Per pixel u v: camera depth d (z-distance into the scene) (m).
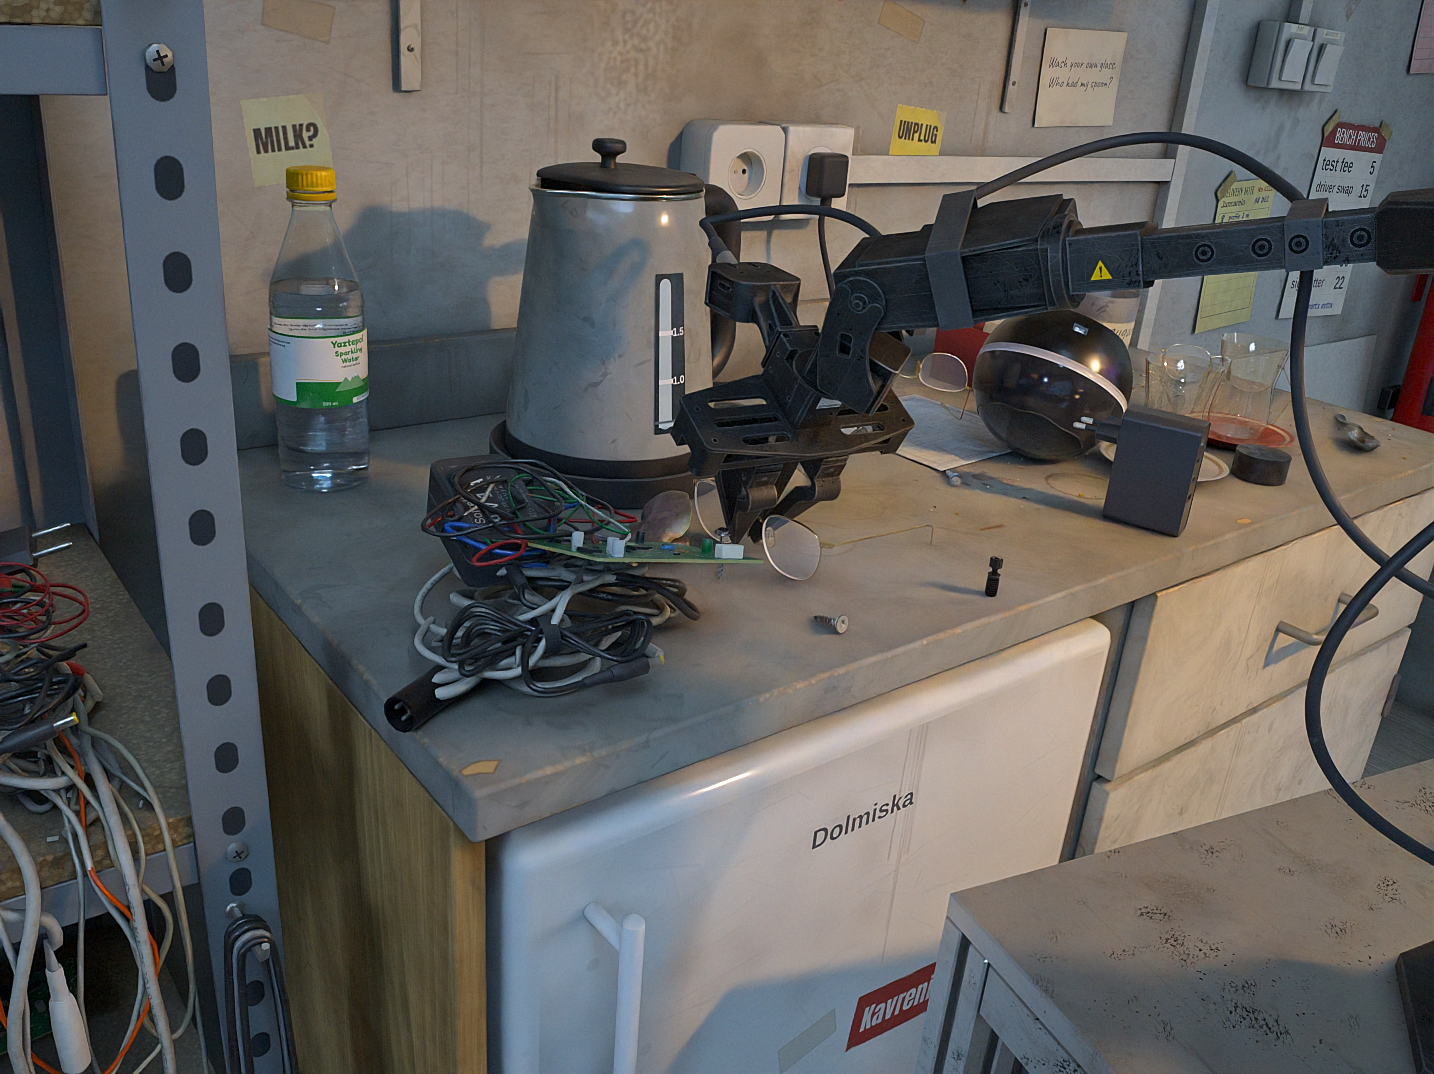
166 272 0.460
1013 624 0.737
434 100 0.907
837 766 0.705
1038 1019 0.602
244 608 0.531
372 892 0.665
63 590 0.750
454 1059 0.607
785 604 0.717
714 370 0.962
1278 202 1.714
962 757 0.787
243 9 0.803
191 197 0.456
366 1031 0.732
